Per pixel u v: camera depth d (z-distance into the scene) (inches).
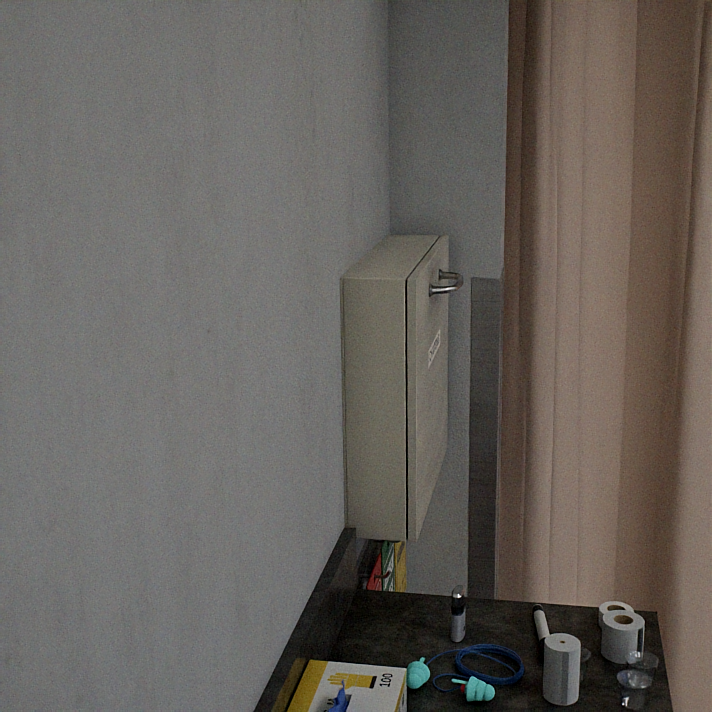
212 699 39.05
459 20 70.92
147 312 31.64
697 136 224.44
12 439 24.03
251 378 42.62
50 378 25.73
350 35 59.63
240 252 40.60
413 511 61.65
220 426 38.89
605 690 52.53
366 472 61.59
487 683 53.31
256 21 41.65
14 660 24.46
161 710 33.91
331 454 58.38
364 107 64.48
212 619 38.73
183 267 34.53
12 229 23.71
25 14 23.96
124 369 30.10
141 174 30.84
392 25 71.84
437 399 70.27
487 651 56.10
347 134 59.74
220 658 39.83
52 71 25.31
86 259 27.46
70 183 26.42
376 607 61.10
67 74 26.07
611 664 54.82
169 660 34.47
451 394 77.71
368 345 59.59
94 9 27.43
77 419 27.26
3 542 23.79
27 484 24.78
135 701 31.74
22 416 24.44
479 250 74.61
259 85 42.35
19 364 24.23
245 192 40.97
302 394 51.26
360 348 59.72
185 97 34.18
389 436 60.74
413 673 52.55
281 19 45.25
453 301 75.90
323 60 53.27
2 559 23.77
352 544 61.39
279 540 47.87
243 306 41.22
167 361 33.40
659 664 54.75
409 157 73.89
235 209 39.80
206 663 38.22
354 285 58.85
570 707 51.18
